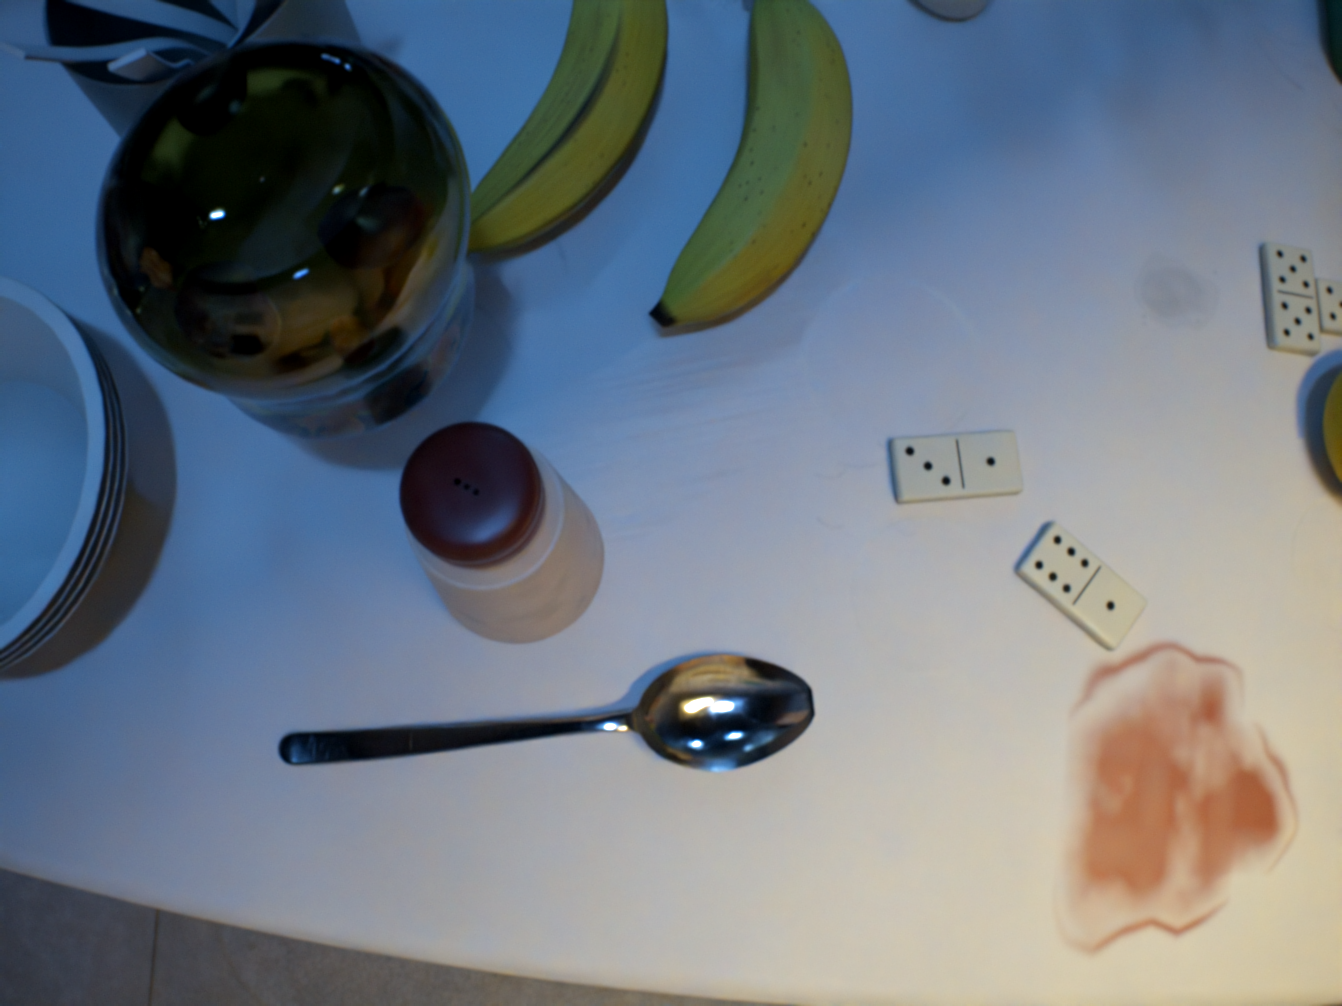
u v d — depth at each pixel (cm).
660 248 42.5
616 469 40.4
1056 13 45.2
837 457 40.5
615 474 40.4
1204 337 41.5
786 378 41.2
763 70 41.0
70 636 39.1
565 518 31.9
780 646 38.9
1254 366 41.2
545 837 37.4
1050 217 42.7
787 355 41.4
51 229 43.2
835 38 41.6
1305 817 36.9
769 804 37.6
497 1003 104.0
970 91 44.2
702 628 39.1
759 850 37.2
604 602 39.3
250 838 37.4
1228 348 41.4
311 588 39.5
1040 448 40.5
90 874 37.1
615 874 37.1
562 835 37.4
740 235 39.0
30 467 38.7
